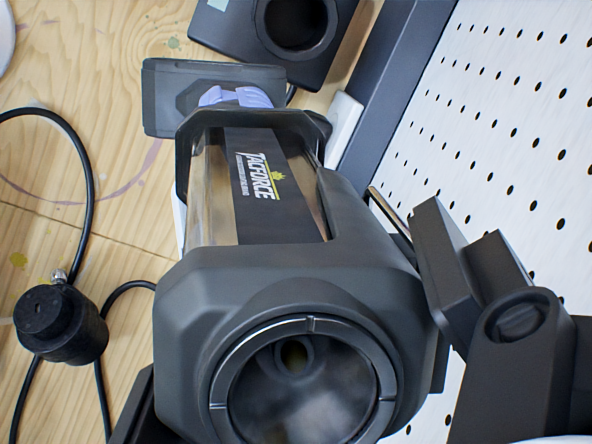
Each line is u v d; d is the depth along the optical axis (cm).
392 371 11.7
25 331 54.0
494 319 9.1
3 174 57.9
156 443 12.8
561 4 33.0
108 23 54.7
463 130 38.6
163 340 12.1
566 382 7.8
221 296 11.7
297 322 11.1
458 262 10.1
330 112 56.2
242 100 33.4
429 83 47.2
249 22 52.7
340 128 50.7
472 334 9.6
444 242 10.9
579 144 27.2
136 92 56.8
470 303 9.3
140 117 57.6
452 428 7.8
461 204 35.4
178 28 55.5
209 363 11.3
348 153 50.4
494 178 33.0
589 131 26.9
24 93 55.8
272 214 16.5
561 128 28.9
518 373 7.8
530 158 30.4
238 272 12.0
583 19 30.5
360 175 51.0
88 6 54.1
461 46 43.8
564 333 8.2
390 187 47.0
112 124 57.5
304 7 52.8
